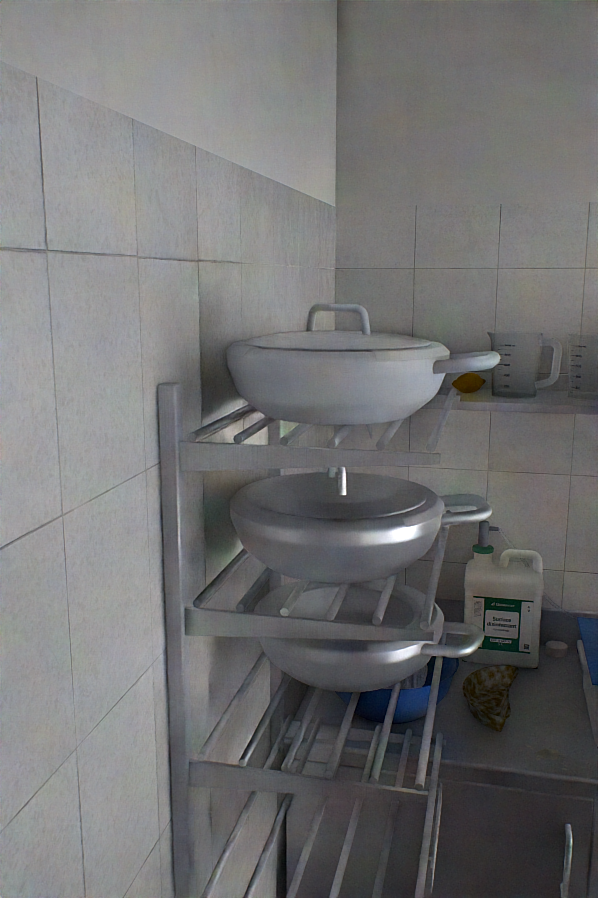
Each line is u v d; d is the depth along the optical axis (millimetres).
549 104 1906
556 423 2043
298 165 1675
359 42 1974
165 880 1132
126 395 938
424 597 1409
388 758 1664
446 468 2128
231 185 1265
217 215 1209
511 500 2106
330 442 993
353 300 2097
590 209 1929
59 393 793
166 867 1134
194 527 1177
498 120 1938
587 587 2106
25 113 715
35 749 782
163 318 1032
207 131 1156
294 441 1751
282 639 1264
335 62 1982
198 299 1149
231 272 1285
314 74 1775
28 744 769
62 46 771
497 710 1820
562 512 2083
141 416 981
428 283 2046
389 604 1496
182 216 1077
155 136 982
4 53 683
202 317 1168
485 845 1658
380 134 2004
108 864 952
